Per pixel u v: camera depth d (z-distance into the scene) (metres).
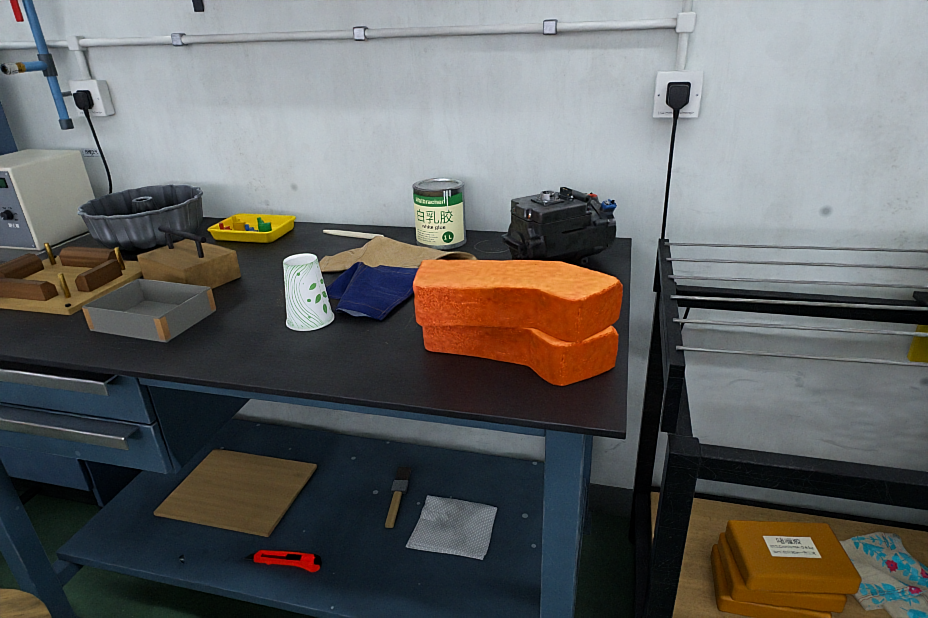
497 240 1.336
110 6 1.400
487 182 1.357
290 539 1.406
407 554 1.355
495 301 0.810
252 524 1.437
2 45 1.490
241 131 1.456
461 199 1.270
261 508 1.483
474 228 1.414
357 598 1.257
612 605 1.428
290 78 1.367
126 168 1.588
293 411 1.825
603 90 1.213
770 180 1.208
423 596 1.255
